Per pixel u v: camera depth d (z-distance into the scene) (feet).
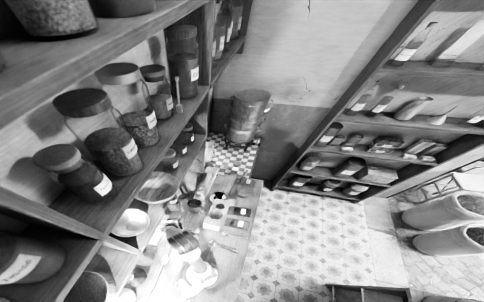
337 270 5.227
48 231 1.126
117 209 1.200
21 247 0.767
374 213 6.229
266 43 3.290
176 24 1.698
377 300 3.742
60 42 0.701
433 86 3.275
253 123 4.114
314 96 3.928
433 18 2.576
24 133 0.962
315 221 6.138
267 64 3.587
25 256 0.761
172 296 2.624
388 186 5.255
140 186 1.350
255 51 3.438
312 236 5.840
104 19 0.893
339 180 5.897
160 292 2.660
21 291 0.933
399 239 5.677
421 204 5.619
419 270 5.146
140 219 2.019
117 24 0.827
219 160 4.829
